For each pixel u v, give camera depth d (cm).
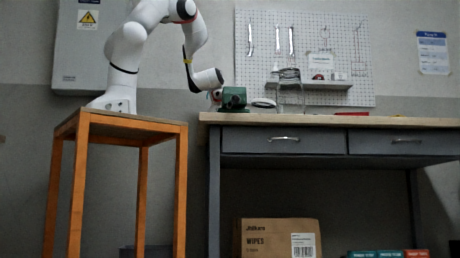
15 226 202.3
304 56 240.2
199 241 211.4
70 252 112.6
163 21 177.2
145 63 229.6
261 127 169.6
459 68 253.6
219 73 195.8
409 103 244.0
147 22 157.4
